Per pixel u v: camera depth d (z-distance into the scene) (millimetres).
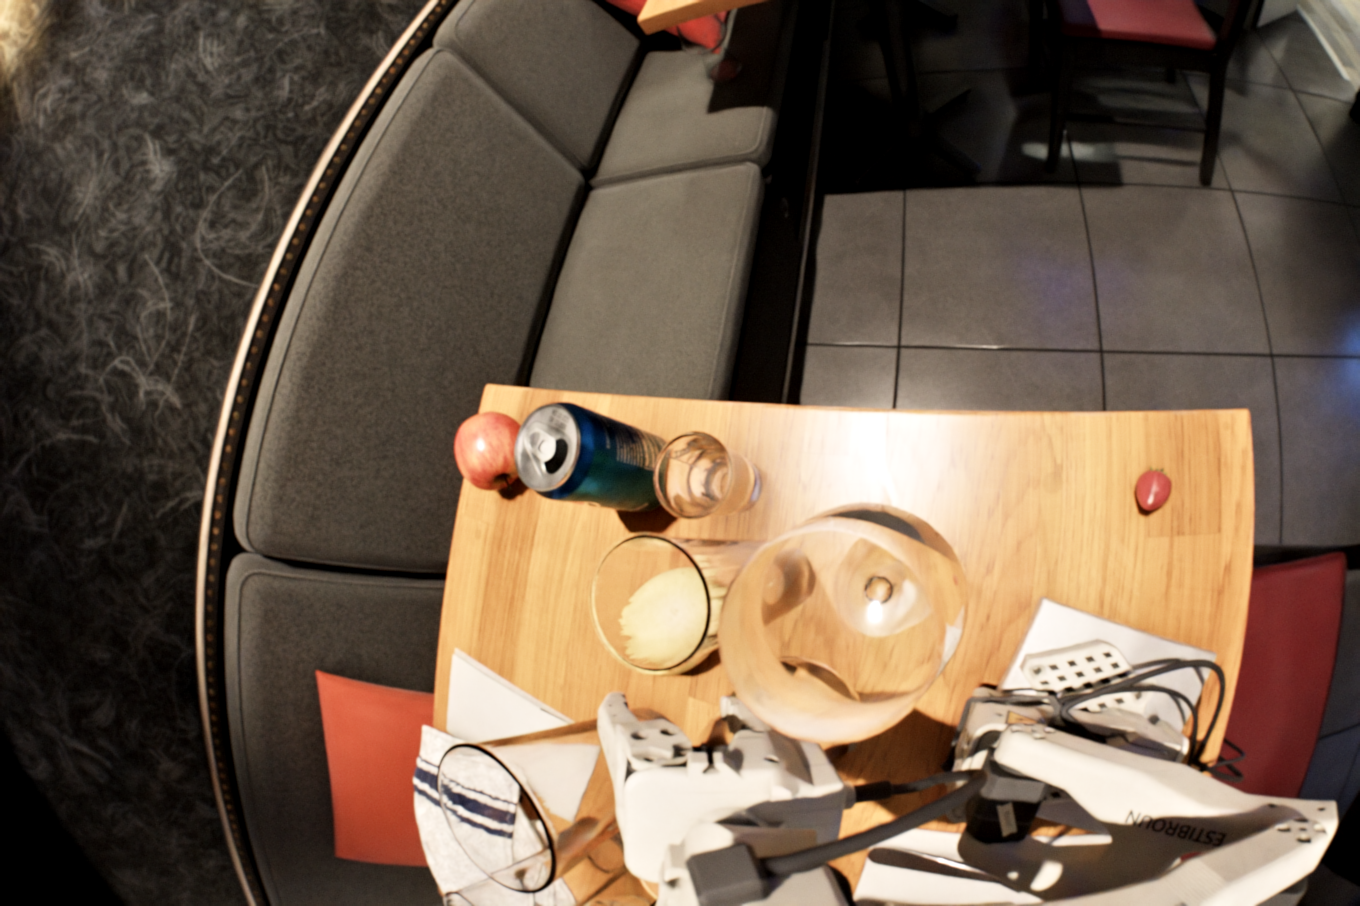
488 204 776
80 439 239
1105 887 62
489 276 789
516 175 828
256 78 467
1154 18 619
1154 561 222
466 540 443
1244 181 835
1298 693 231
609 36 1023
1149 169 972
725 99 959
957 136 1237
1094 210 1010
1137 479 245
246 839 229
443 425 706
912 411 325
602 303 888
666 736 122
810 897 54
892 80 1077
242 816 251
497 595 404
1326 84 719
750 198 856
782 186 1105
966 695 241
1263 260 768
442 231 695
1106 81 1097
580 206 1004
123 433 312
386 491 604
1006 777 119
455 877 241
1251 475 206
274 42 477
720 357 764
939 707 244
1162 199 936
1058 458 273
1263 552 546
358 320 570
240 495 412
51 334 199
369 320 587
